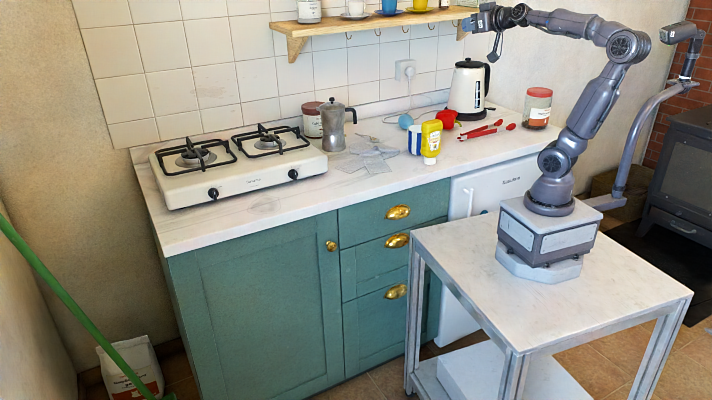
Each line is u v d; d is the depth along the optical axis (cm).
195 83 164.0
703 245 271.6
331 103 166.0
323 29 155.7
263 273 141.3
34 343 141.2
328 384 176.3
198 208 136.0
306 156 148.8
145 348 176.2
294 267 146.2
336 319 163.9
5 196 150.3
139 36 149.7
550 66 248.2
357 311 167.4
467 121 197.2
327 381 175.3
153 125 162.9
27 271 156.7
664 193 256.1
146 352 176.2
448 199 166.5
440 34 205.5
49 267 165.9
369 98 201.2
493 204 178.2
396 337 186.0
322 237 145.7
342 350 172.2
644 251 267.4
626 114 300.8
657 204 263.1
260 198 140.7
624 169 127.2
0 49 134.5
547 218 122.5
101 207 166.1
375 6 185.1
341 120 166.5
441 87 217.9
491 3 129.1
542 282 126.8
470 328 206.0
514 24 126.5
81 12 139.8
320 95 189.4
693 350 203.3
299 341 160.6
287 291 148.8
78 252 168.7
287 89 181.4
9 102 140.6
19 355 124.4
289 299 150.6
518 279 128.6
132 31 148.2
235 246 131.8
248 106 176.7
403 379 192.4
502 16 126.2
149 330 196.0
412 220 162.0
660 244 273.2
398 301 177.5
